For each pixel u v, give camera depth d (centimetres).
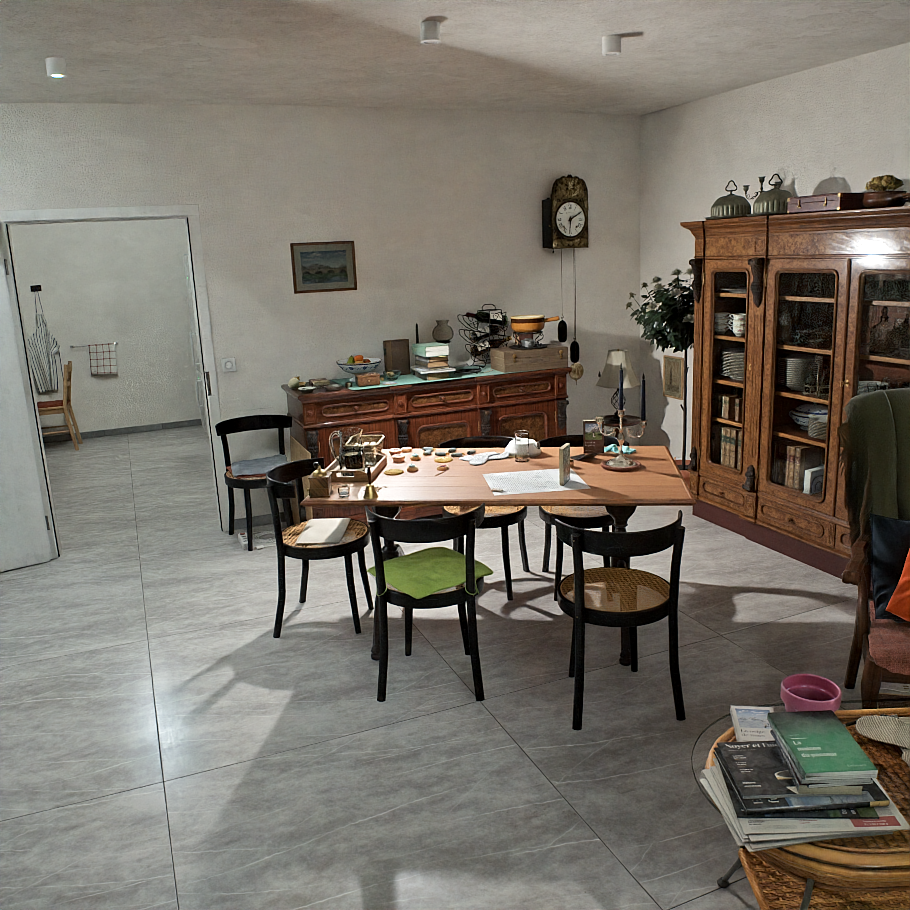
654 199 593.9
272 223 510.1
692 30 361.3
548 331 601.6
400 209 540.1
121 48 347.5
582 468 366.5
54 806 263.9
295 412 512.5
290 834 248.0
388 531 307.1
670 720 300.1
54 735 305.6
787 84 464.3
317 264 524.8
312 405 490.5
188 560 486.4
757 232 437.6
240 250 505.9
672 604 293.9
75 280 822.4
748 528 479.0
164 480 672.3
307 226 518.9
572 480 348.0
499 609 401.8
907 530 275.9
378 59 394.1
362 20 327.1
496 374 532.4
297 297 525.6
